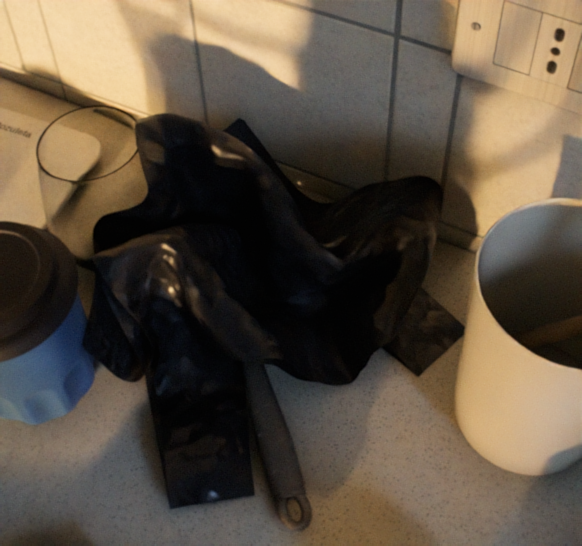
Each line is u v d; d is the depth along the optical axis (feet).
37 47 2.263
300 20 1.757
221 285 1.660
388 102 1.818
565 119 1.623
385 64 1.739
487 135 1.751
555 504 1.638
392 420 1.758
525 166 1.764
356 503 1.645
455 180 1.894
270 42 1.846
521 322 1.815
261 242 1.936
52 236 1.581
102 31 2.083
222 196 1.904
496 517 1.624
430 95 1.745
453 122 1.775
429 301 1.920
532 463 1.622
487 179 1.845
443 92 1.722
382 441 1.729
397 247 1.812
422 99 1.763
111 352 1.734
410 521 1.621
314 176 2.124
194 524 1.616
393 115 1.840
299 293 1.872
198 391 1.791
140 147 1.711
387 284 1.787
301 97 1.930
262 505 1.642
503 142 1.744
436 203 1.872
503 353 1.385
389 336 1.739
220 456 1.668
